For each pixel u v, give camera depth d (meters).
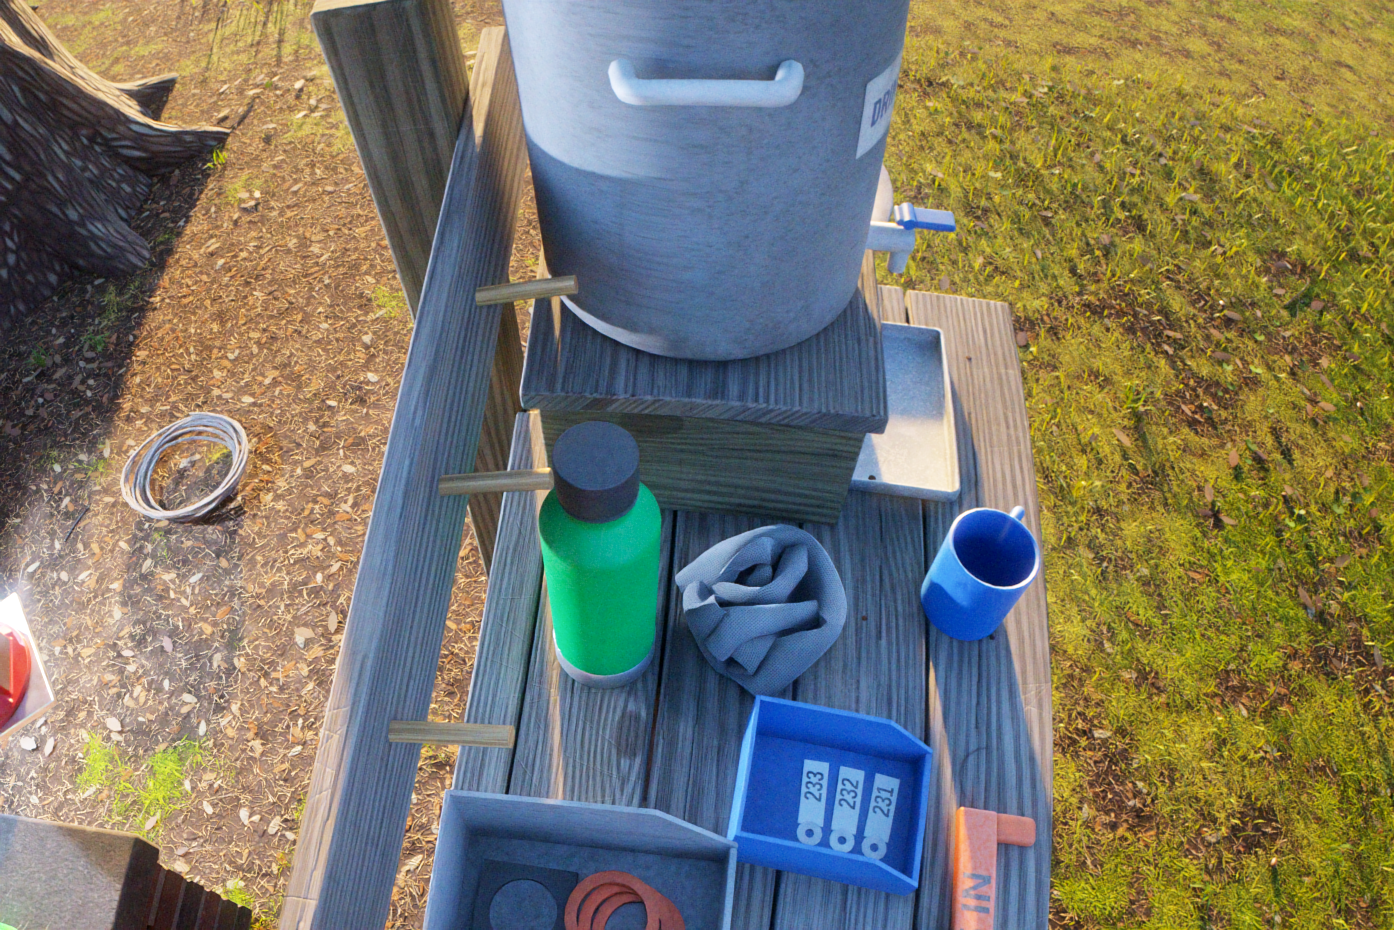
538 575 0.849
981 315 0.750
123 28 2.680
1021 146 1.501
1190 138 1.351
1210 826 1.169
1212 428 1.264
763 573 0.738
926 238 1.540
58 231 2.197
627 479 0.542
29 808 1.912
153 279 2.199
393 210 0.673
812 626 0.742
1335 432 1.159
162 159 2.284
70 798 1.883
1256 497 1.210
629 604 0.661
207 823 1.766
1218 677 1.201
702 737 0.766
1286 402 1.208
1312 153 1.224
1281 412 1.210
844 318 0.618
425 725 0.539
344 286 1.982
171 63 2.501
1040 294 1.433
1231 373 1.260
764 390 0.628
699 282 0.560
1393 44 1.135
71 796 1.883
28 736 1.956
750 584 0.750
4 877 1.279
